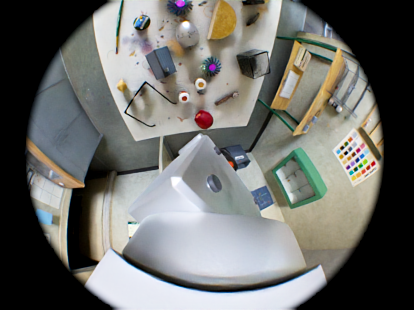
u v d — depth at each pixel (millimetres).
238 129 1855
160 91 284
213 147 61
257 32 157
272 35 156
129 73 198
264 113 1649
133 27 93
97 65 428
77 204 1126
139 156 1733
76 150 558
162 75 208
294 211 1234
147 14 76
